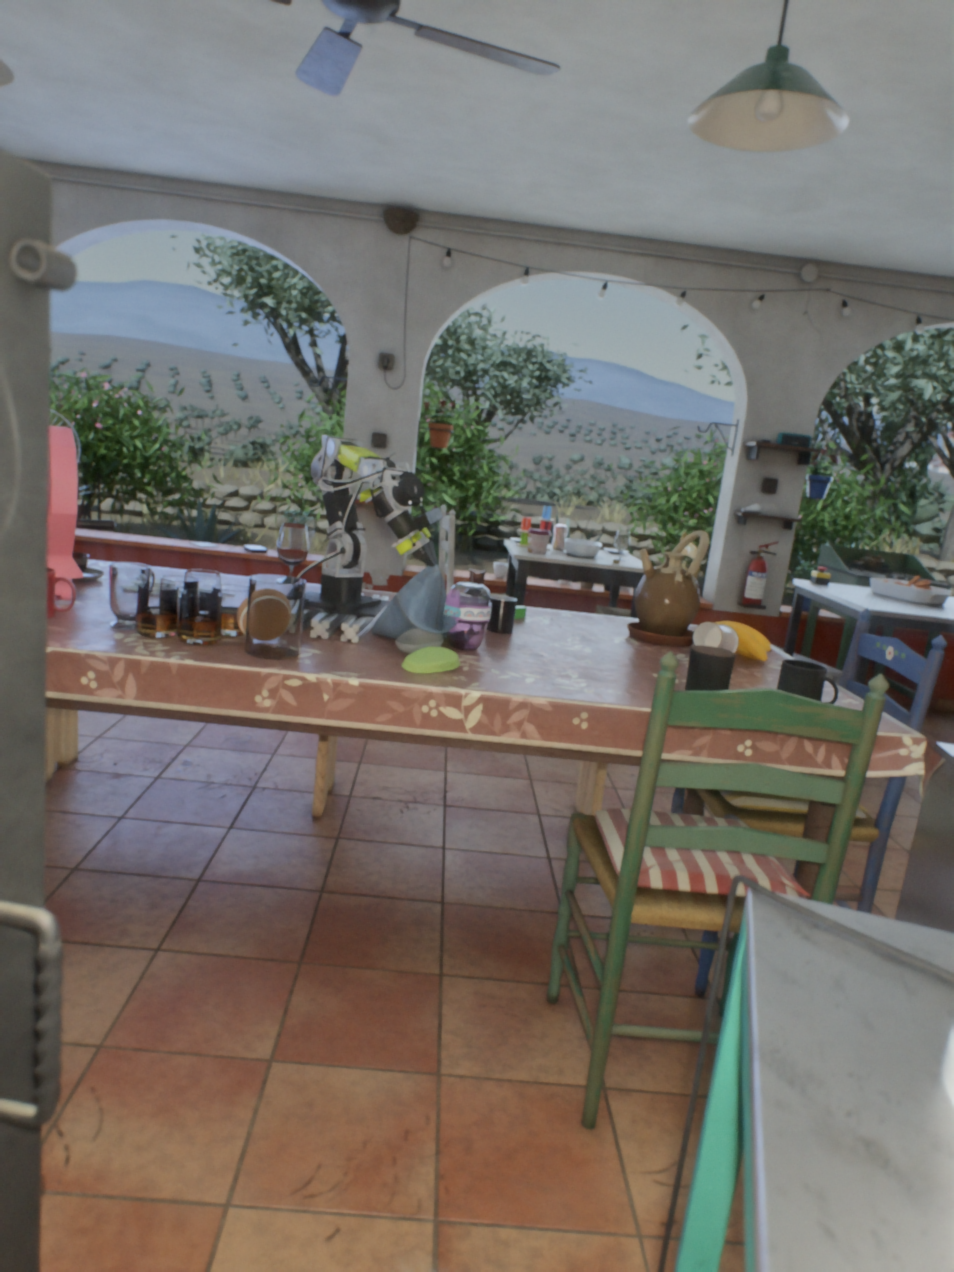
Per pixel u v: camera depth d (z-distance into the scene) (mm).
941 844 1708
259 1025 1744
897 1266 344
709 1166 673
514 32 2523
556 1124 1572
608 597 4932
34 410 433
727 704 1383
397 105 3162
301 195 4470
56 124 3812
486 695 1555
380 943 2080
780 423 4768
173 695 1556
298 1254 1265
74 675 1543
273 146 3772
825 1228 357
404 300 4589
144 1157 1401
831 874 1464
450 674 1688
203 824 2593
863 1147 405
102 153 4159
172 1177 1370
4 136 4070
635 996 1985
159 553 4839
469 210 4409
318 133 3547
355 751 3352
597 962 1606
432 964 2019
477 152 3555
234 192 4460
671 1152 1538
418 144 3541
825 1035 486
